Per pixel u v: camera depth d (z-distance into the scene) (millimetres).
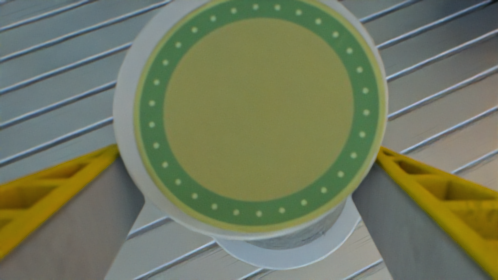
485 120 551
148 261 469
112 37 591
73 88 556
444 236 56
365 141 81
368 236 485
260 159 82
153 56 85
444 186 77
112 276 461
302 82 83
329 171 81
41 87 556
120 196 86
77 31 594
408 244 69
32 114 543
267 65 84
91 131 542
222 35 85
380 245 85
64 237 60
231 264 469
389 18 616
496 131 544
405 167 88
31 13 605
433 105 558
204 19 85
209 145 83
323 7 84
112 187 81
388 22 613
